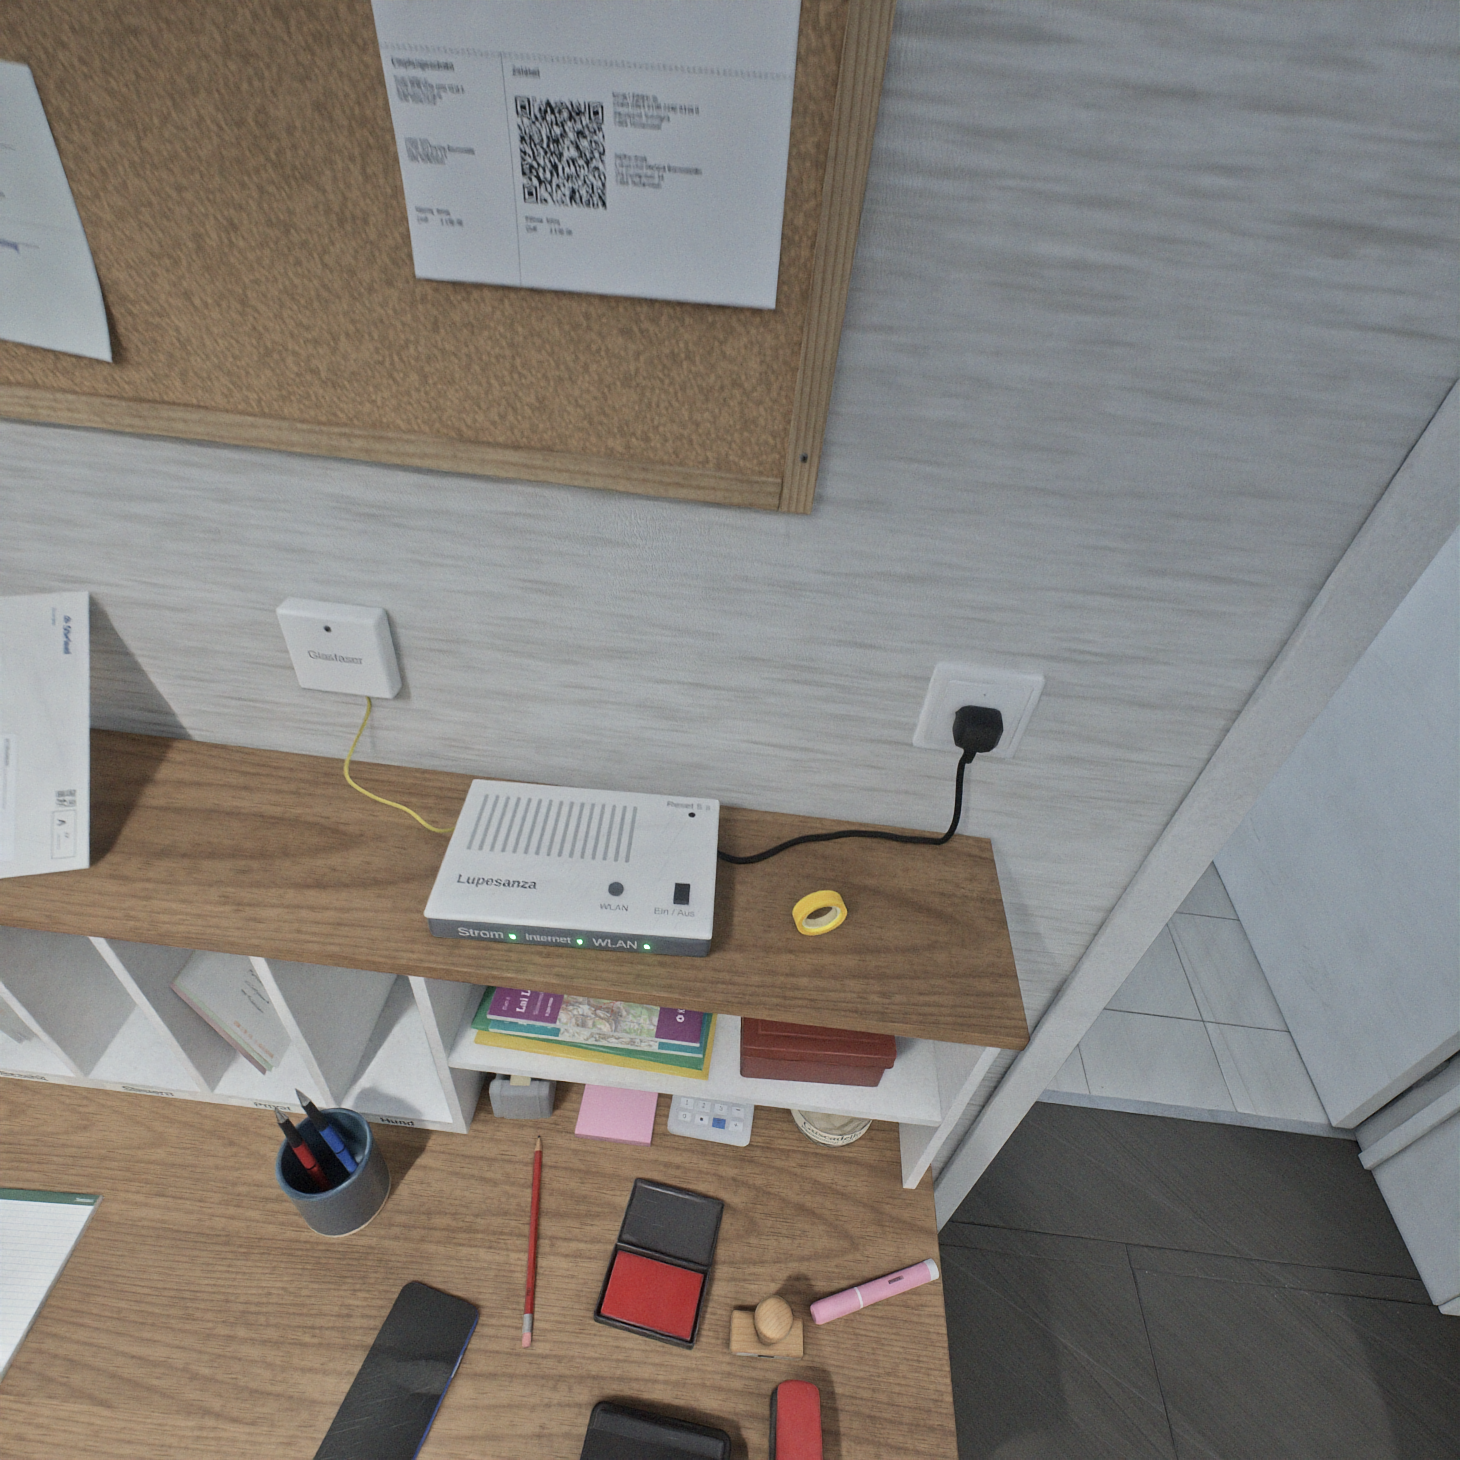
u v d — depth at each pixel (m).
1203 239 0.458
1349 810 1.764
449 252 0.479
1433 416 0.508
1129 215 0.453
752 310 0.489
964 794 0.750
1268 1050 1.830
